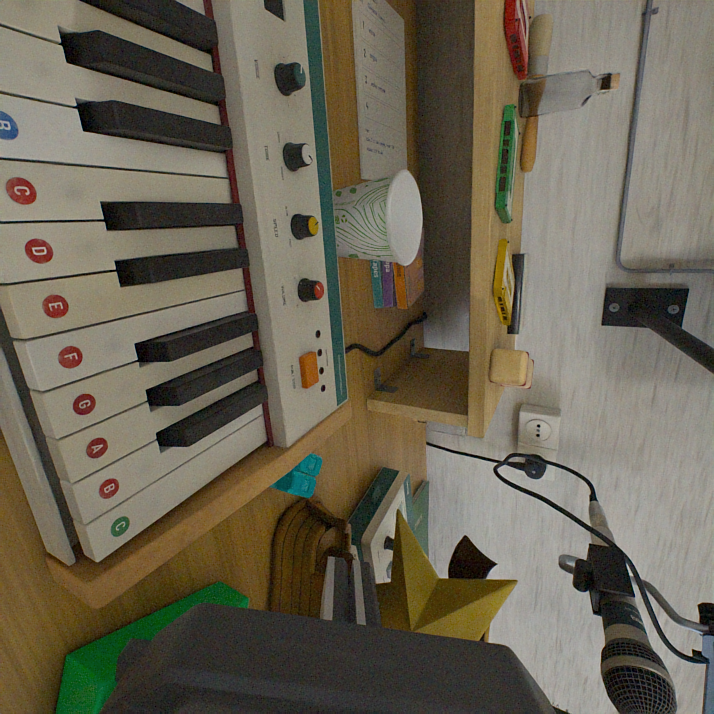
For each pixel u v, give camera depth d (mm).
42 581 223
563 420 708
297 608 400
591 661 845
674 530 678
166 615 285
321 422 342
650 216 557
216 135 228
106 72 185
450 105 632
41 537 221
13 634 213
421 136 668
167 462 233
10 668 214
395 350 641
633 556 727
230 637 103
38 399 177
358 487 569
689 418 614
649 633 761
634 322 604
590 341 645
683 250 552
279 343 285
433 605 356
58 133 170
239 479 271
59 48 168
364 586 155
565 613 837
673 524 675
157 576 289
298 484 364
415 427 764
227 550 349
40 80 163
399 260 346
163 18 194
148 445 221
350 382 519
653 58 505
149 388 223
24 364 173
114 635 257
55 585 229
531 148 514
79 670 228
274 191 266
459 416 500
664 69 503
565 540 782
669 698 309
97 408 195
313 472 385
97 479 198
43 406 177
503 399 749
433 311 759
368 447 586
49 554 216
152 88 204
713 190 518
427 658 106
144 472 220
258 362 276
